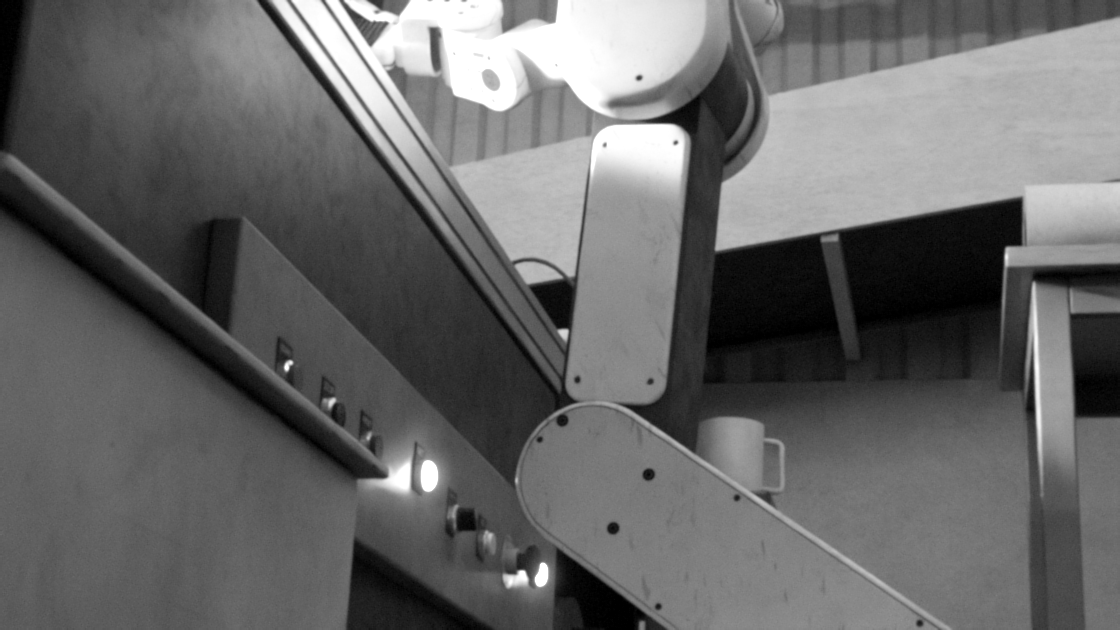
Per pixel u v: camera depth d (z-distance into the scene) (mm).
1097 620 6947
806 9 8069
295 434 741
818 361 7557
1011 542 7112
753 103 1789
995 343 7388
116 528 581
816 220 6231
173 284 1233
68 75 1093
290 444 734
